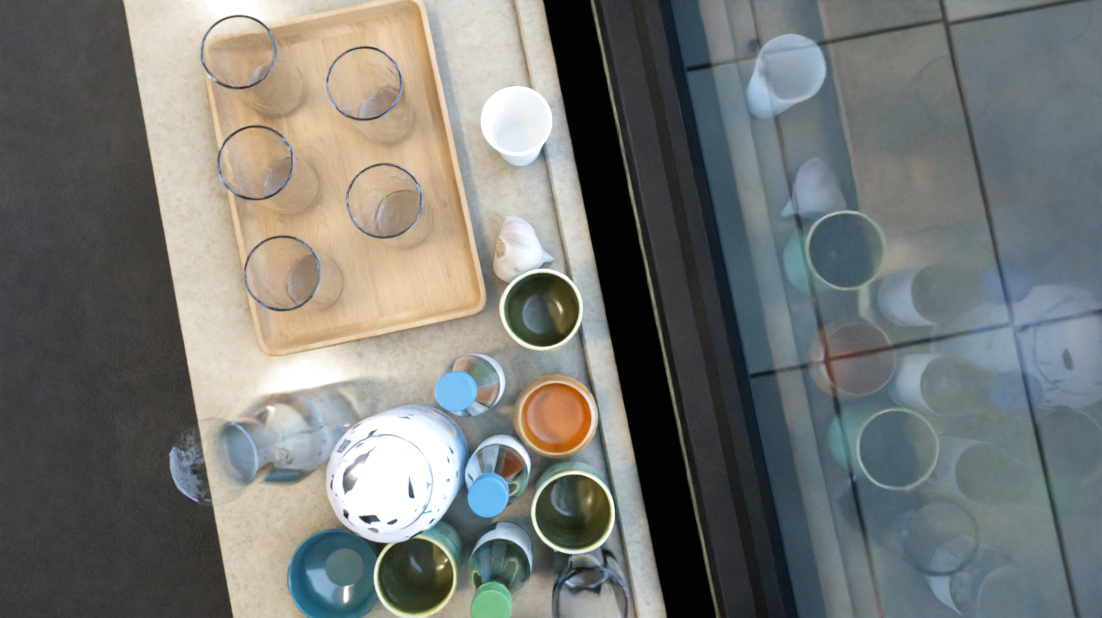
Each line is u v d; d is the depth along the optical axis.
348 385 0.785
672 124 0.730
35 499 1.655
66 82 1.690
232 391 0.784
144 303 1.672
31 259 1.675
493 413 0.784
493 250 0.791
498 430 0.784
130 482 1.657
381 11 0.784
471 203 0.792
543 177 0.794
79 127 1.686
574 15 0.785
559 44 0.784
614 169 0.779
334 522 0.779
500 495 0.581
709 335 0.723
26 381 1.665
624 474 0.767
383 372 0.785
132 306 1.672
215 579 1.650
